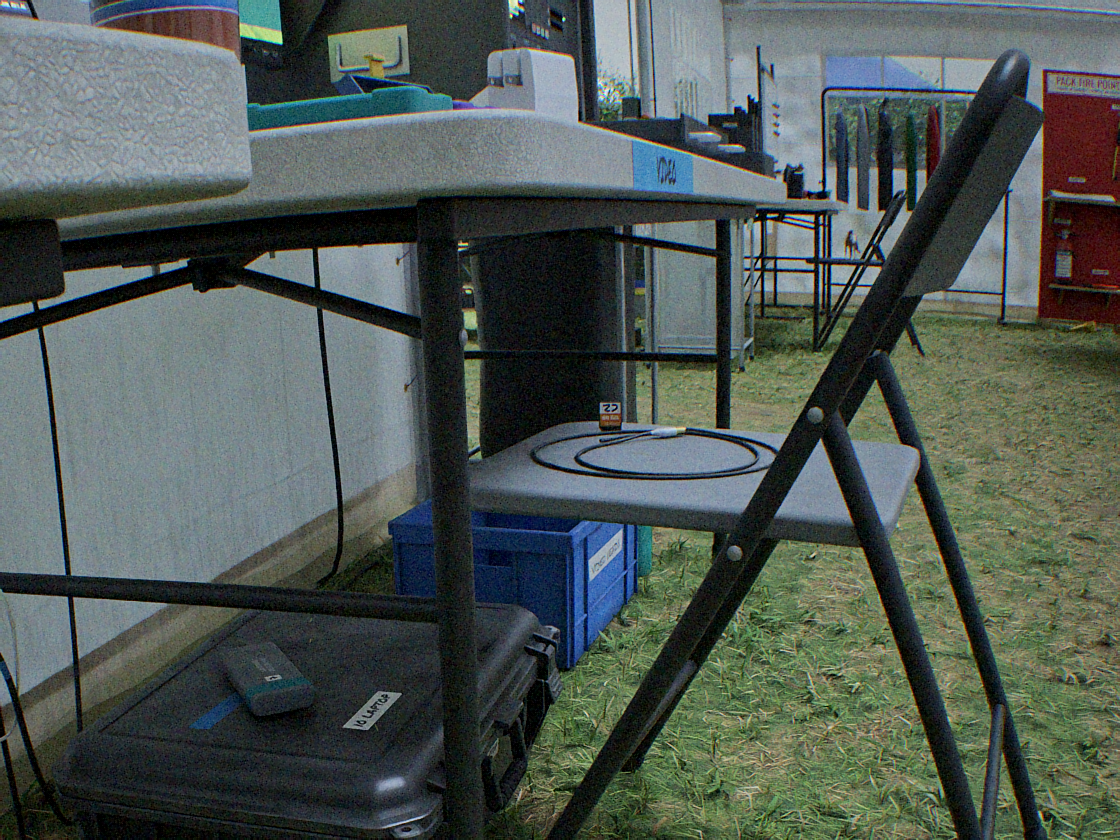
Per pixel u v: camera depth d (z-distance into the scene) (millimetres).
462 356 770
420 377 2642
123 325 1622
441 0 1399
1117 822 1248
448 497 803
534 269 2511
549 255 2483
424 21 1421
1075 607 1917
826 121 6889
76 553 1597
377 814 1056
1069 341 5949
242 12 1361
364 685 1259
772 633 1858
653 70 4690
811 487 944
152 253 812
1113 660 1688
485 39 1403
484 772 1221
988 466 2957
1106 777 1348
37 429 1484
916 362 4834
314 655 1351
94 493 1617
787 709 1602
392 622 1437
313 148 588
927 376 4469
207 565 1920
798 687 1643
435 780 1112
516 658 1367
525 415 2670
